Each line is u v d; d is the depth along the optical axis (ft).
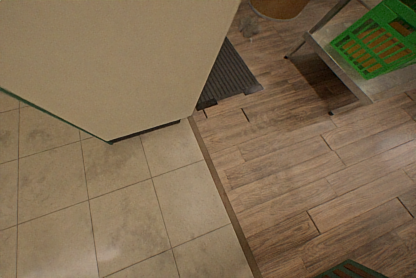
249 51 3.531
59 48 0.751
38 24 0.629
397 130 2.888
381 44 2.213
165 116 2.161
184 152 2.610
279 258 2.104
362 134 2.835
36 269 1.984
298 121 2.897
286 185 2.462
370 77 2.415
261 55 3.496
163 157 2.568
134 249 2.092
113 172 2.456
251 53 3.510
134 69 1.062
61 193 2.321
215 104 2.956
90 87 1.088
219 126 2.811
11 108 2.819
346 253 2.148
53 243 2.090
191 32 0.923
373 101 2.324
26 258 2.022
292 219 2.285
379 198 2.430
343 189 2.465
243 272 2.035
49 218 2.197
